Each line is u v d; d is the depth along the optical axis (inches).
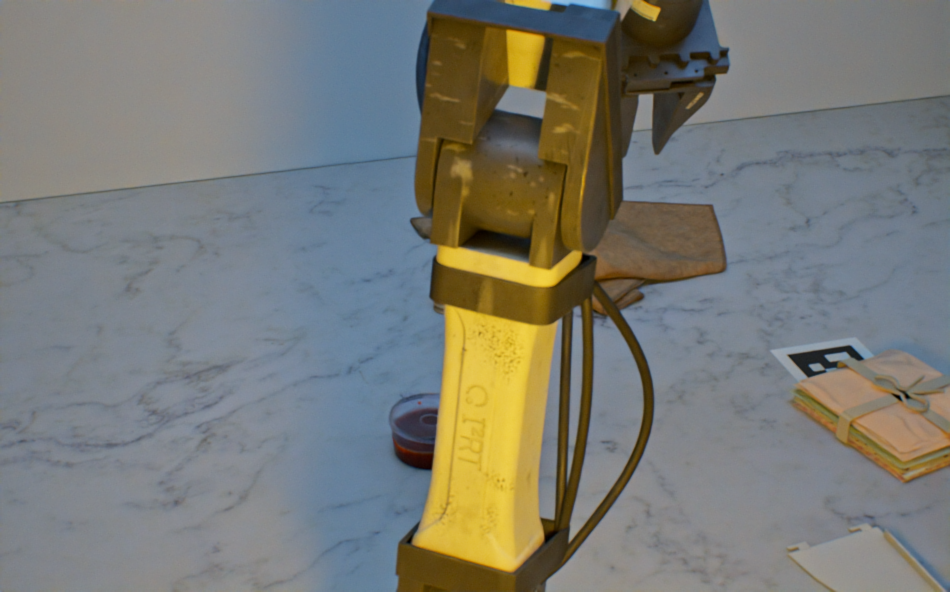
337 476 57.84
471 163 39.44
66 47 70.13
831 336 66.04
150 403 60.85
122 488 56.89
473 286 40.22
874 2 80.64
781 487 58.23
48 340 63.86
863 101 82.81
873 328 66.62
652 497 57.53
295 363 63.22
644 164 77.09
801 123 81.06
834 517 57.01
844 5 80.23
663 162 77.31
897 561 54.72
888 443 59.01
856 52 81.52
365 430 60.01
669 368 63.85
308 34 72.99
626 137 52.15
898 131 80.75
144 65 71.43
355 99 74.90
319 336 64.75
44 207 71.95
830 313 67.40
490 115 39.97
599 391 62.47
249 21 71.97
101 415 60.16
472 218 40.03
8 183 71.84
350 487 57.38
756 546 55.65
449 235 40.02
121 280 67.48
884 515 57.20
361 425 60.24
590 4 38.78
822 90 81.85
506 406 40.95
